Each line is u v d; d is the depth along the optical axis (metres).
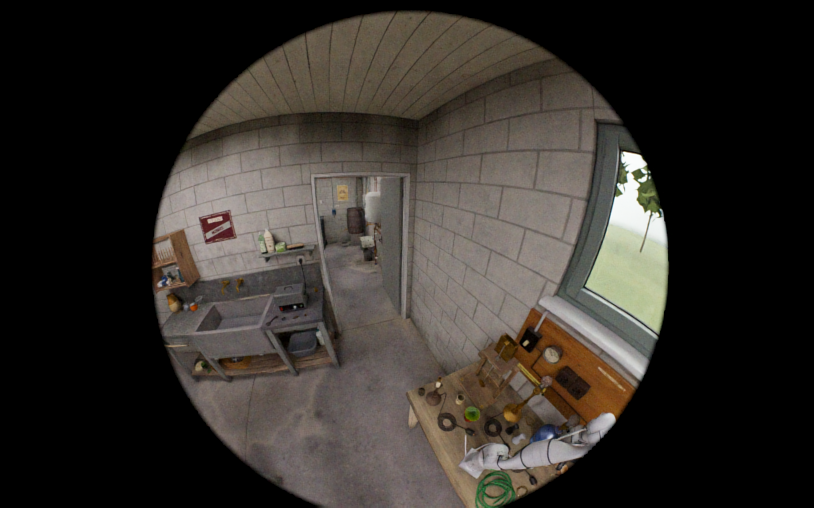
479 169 0.996
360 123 1.356
